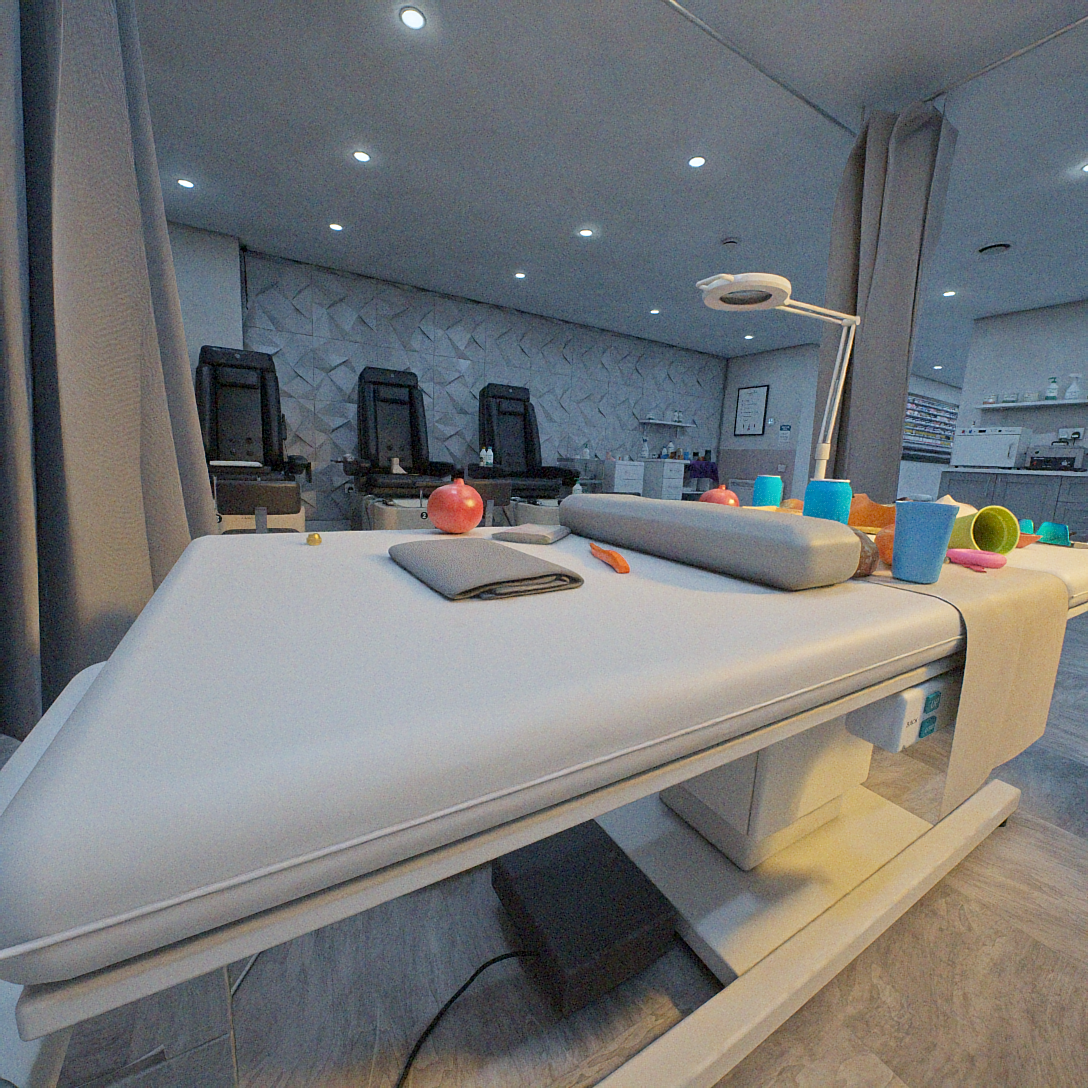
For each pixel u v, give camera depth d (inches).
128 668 11.01
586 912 27.84
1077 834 41.15
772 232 123.42
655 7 63.92
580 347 216.55
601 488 213.01
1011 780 48.47
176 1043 9.50
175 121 90.99
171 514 40.51
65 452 34.21
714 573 24.24
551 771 10.18
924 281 77.22
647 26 66.84
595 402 225.06
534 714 10.29
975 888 35.25
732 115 83.11
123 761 7.74
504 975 27.87
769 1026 24.31
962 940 31.14
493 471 160.52
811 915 29.55
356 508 154.06
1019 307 164.86
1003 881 35.96
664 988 27.56
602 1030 25.32
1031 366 166.62
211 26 69.70
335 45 72.39
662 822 36.92
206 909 7.22
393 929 30.27
